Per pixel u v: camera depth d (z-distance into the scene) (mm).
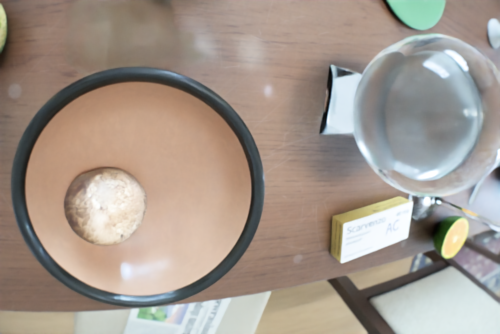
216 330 620
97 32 176
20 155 124
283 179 253
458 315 519
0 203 177
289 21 220
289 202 261
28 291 197
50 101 125
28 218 136
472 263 1970
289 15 219
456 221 325
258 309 645
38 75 169
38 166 140
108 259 177
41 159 141
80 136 159
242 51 214
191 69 205
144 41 189
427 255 782
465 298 567
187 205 199
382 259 330
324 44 236
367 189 291
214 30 203
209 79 211
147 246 192
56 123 137
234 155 180
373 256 322
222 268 182
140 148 182
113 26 178
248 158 171
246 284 268
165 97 161
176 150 188
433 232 358
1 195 176
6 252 185
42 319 928
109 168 164
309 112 246
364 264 320
